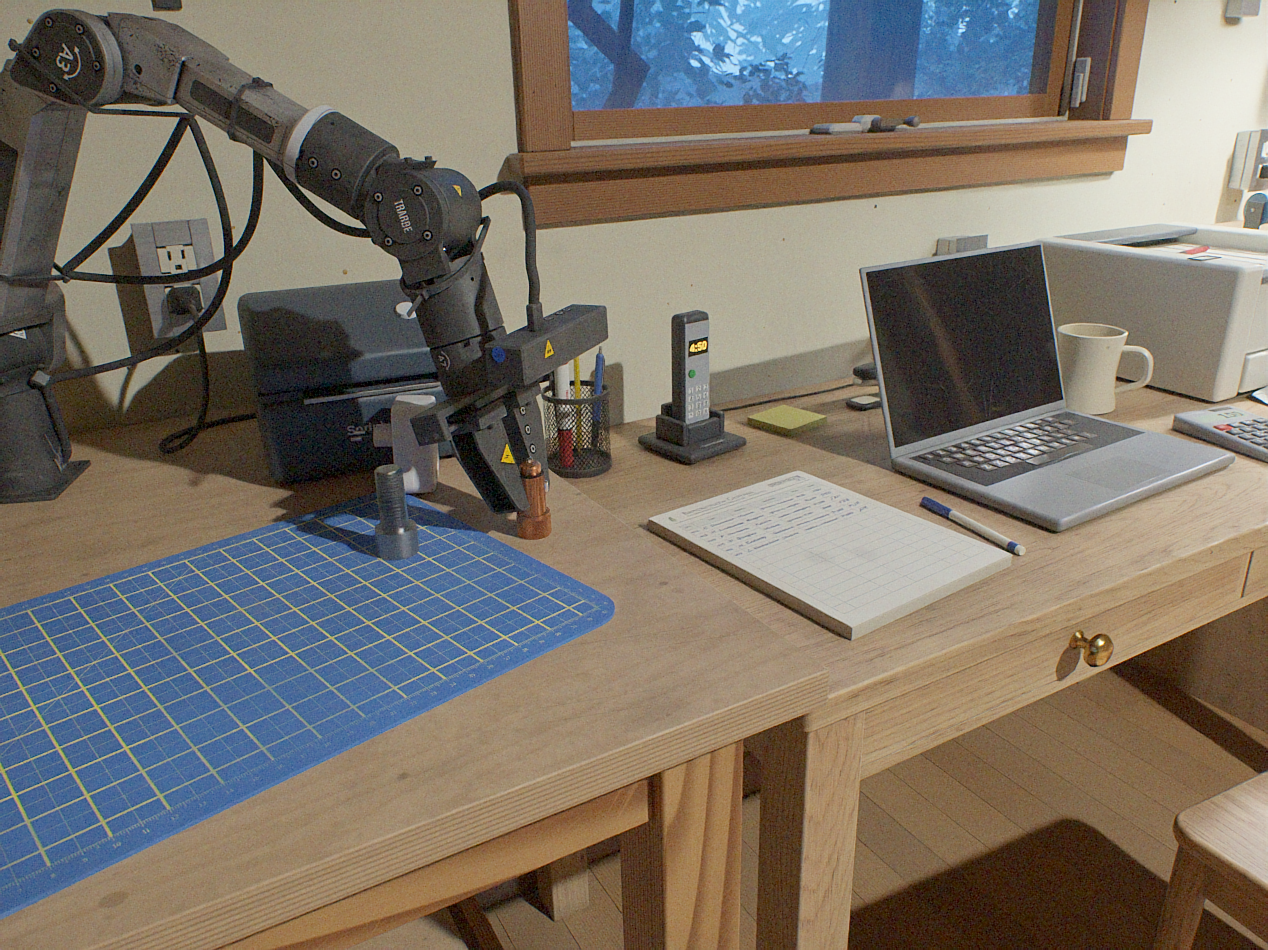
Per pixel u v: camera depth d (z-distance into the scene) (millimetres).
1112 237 1523
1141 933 1400
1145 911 1437
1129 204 1730
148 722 514
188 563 693
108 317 985
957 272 1177
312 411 814
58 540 742
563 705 522
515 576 660
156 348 829
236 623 610
